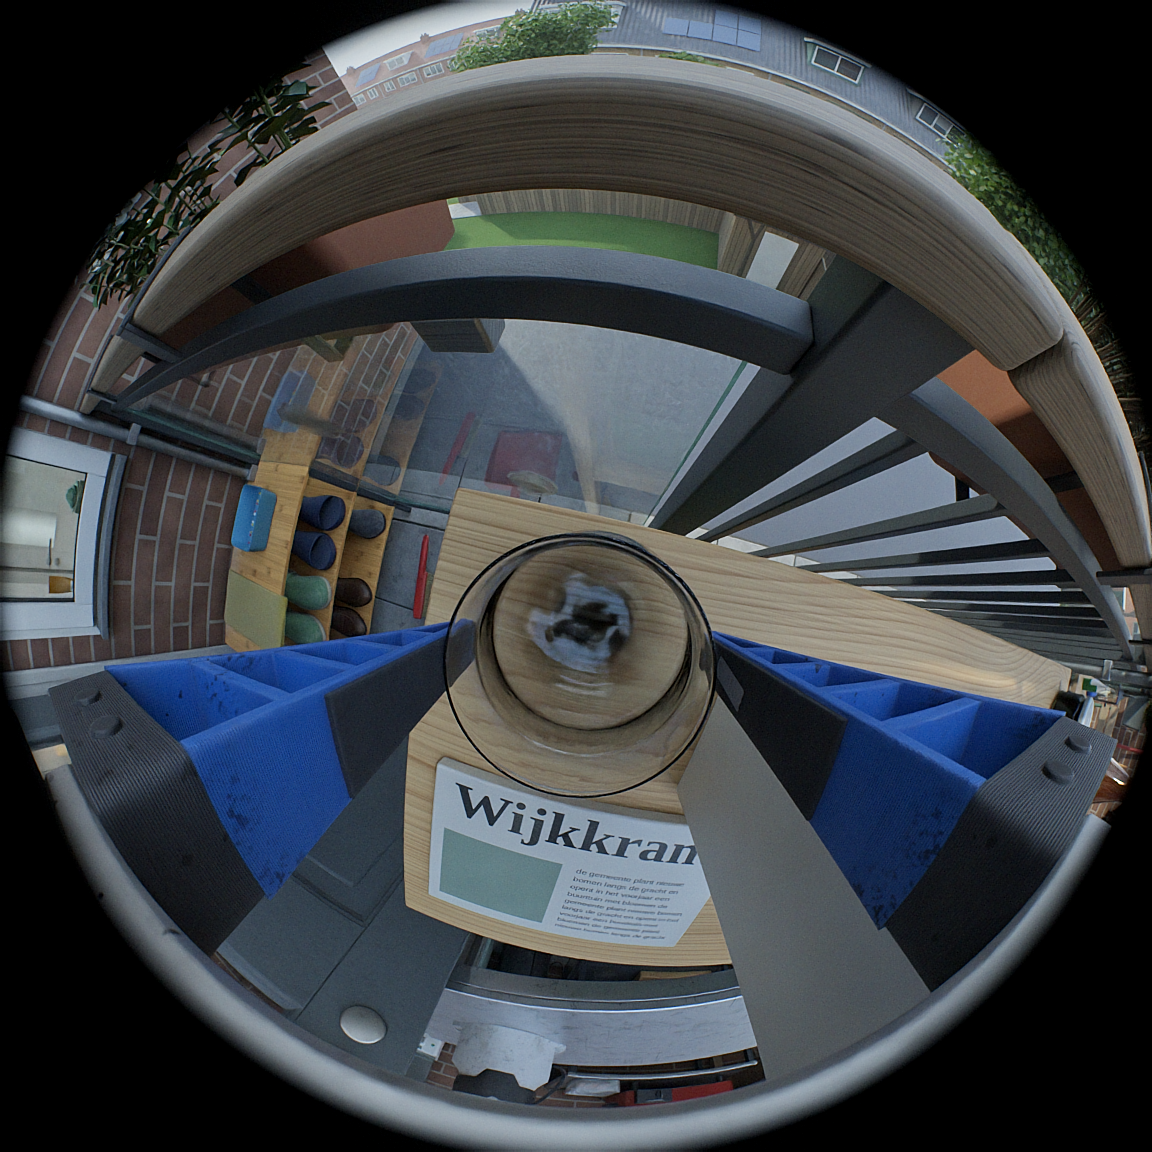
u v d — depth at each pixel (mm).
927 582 317
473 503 187
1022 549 123
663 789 174
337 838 359
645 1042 177
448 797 171
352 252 130
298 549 736
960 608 366
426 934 258
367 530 957
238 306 133
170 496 399
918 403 81
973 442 77
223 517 581
